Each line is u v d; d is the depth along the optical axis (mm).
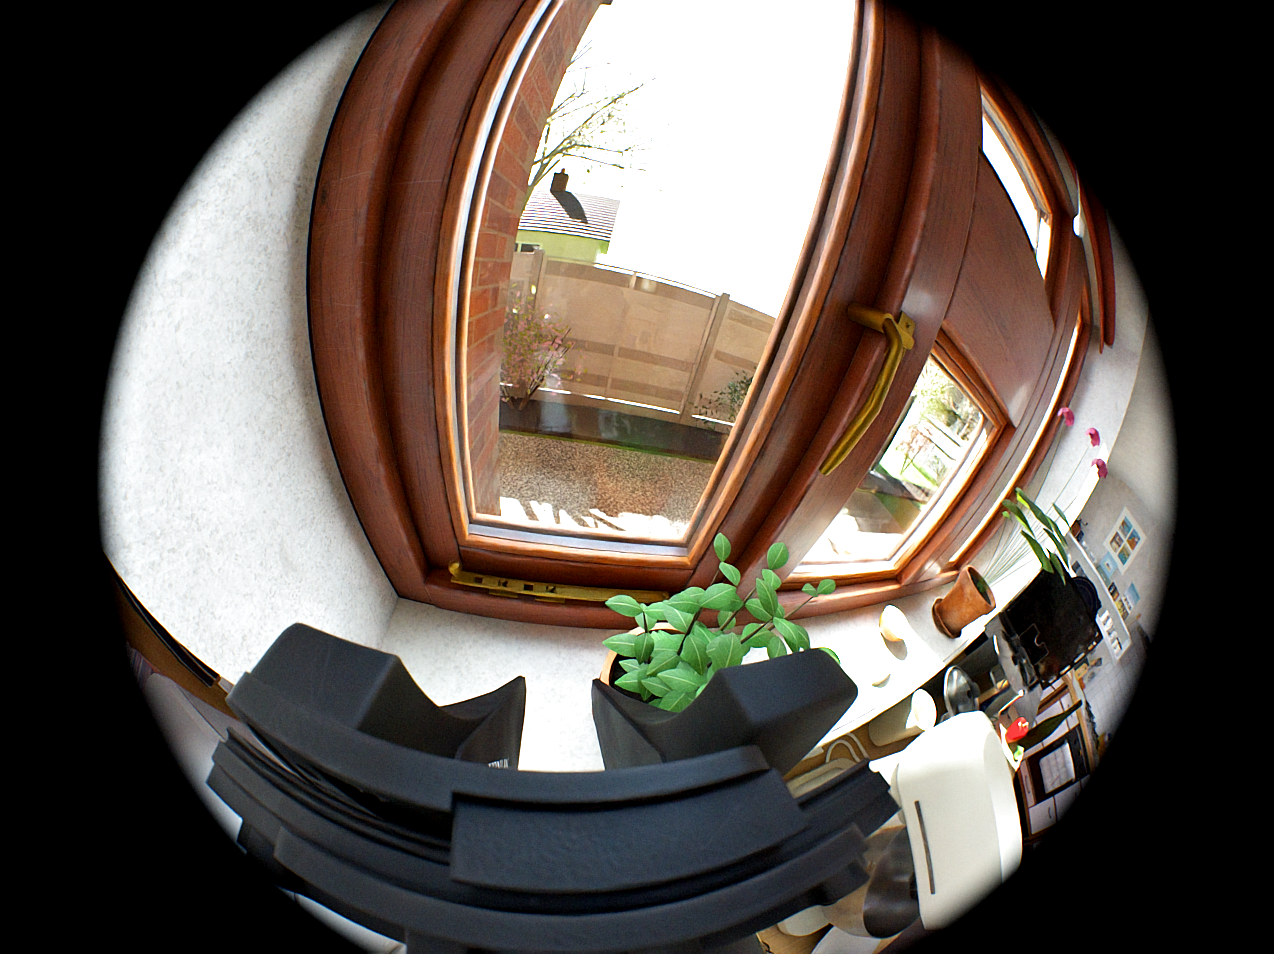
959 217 85
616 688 209
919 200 93
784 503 264
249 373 67
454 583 284
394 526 219
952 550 420
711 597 123
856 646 385
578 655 312
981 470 307
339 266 93
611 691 93
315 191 54
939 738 137
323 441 152
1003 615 741
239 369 58
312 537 144
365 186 69
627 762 59
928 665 352
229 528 61
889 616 404
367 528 217
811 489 239
